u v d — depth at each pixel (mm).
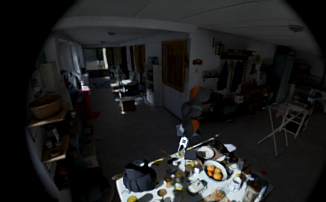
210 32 2989
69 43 3648
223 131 3429
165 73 4216
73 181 1320
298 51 5539
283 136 3273
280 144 2967
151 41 4459
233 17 1762
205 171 1280
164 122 3748
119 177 1202
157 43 4237
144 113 4228
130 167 1175
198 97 1431
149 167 1236
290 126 3418
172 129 3431
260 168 2319
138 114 4148
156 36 4064
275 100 5107
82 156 1878
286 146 2896
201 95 1447
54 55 2135
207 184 1179
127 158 2459
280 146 2898
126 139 2982
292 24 1566
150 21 2132
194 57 3036
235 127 3632
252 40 3829
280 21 1555
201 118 3461
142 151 2652
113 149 2659
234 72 3822
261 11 1337
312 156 2550
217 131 3420
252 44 3894
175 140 3016
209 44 3104
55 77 2073
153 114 4186
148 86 5086
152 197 1048
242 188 1138
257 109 4829
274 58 4783
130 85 5711
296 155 2609
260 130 3524
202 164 1356
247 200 1002
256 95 4674
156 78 4296
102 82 7973
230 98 4311
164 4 1394
